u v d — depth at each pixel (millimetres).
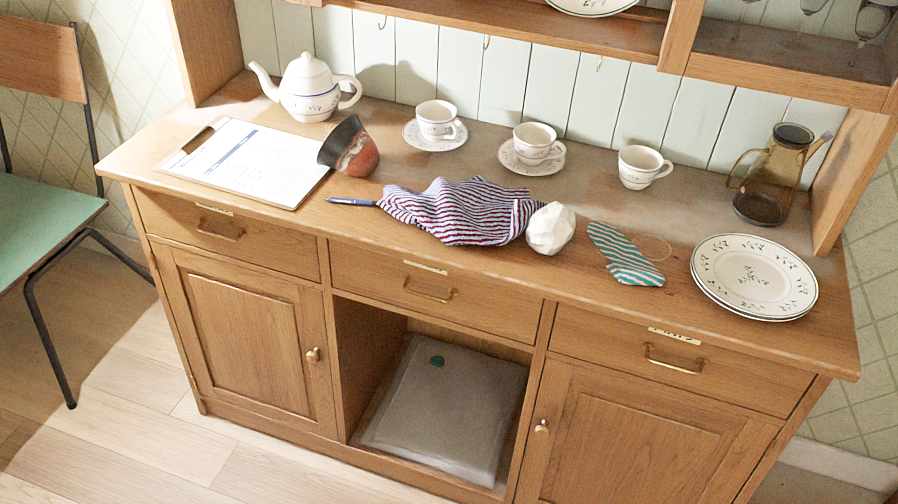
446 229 1164
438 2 1202
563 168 1372
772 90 1024
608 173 1365
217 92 1549
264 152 1365
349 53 1504
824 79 989
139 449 1838
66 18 1775
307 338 1504
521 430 1443
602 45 1095
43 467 1788
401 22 1413
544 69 1369
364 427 1791
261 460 1827
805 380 1092
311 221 1218
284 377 1647
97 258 2388
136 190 1382
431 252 1168
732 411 1192
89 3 1716
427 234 1203
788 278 1124
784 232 1244
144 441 1856
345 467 1821
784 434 1183
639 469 1393
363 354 1684
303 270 1358
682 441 1292
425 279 1251
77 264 2362
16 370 2018
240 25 1558
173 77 1775
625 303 1093
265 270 1400
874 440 1730
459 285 1230
